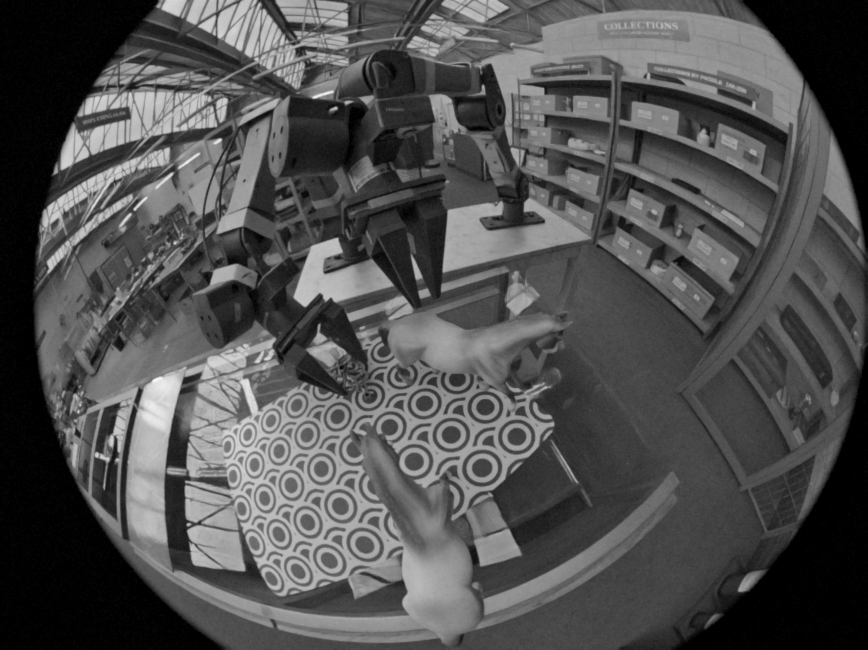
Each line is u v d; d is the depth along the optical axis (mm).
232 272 209
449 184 4171
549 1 2236
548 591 106
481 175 4099
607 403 1078
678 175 1323
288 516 170
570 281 681
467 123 367
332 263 572
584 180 2090
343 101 168
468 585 78
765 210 584
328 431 270
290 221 2194
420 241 224
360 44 2870
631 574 337
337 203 444
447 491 146
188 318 2009
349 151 190
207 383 355
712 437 685
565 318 801
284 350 261
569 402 1131
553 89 2171
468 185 4028
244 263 265
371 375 337
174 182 6123
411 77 187
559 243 567
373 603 149
